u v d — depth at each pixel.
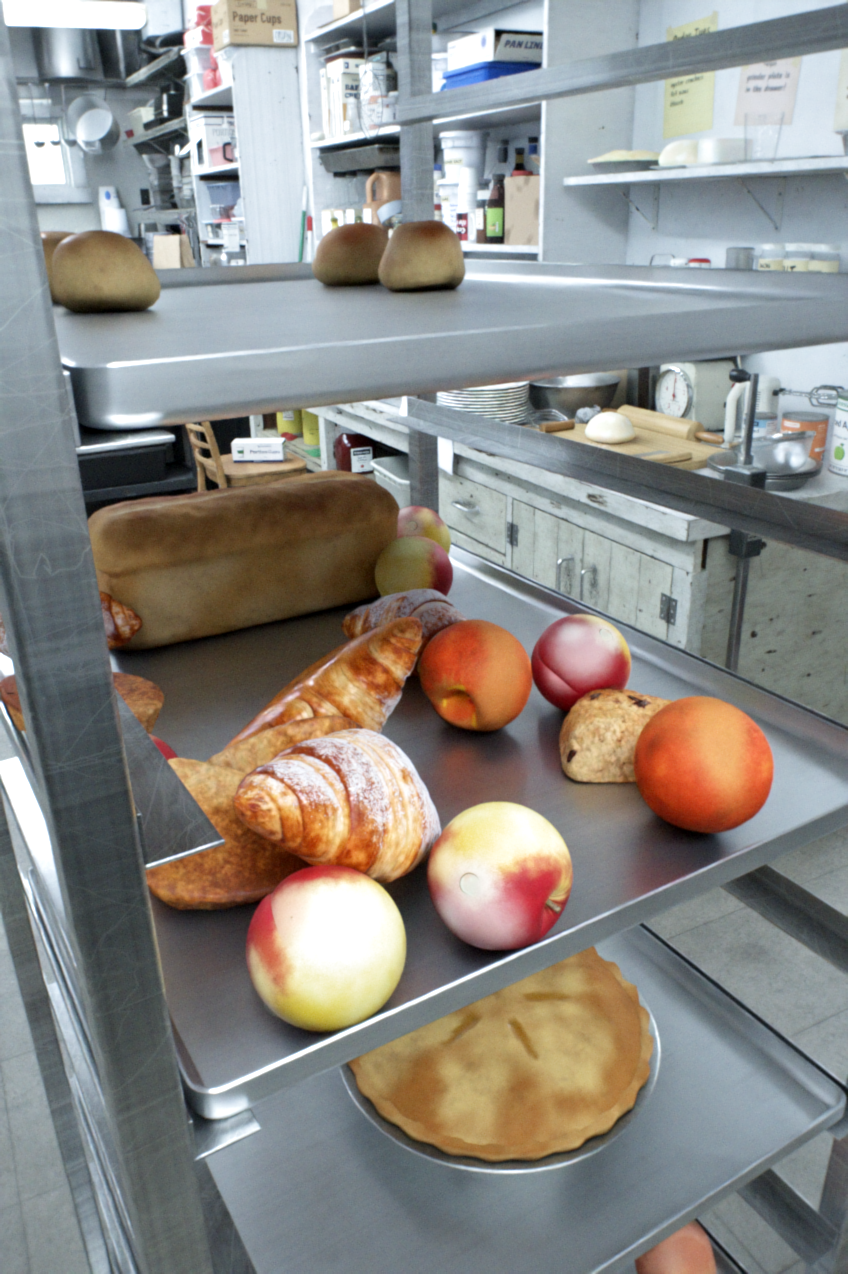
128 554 0.762
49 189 6.951
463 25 3.523
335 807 0.434
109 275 0.597
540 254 2.870
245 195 4.994
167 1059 0.346
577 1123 0.655
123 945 0.320
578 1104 0.663
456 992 0.433
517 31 2.906
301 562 0.840
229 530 0.794
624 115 2.825
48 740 0.283
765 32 0.572
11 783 0.897
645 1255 0.833
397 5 0.885
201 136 5.443
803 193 2.374
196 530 0.783
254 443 3.807
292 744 0.523
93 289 0.598
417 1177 0.666
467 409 2.702
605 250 2.954
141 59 6.678
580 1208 0.642
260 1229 0.634
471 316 0.539
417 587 0.840
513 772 0.623
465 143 3.248
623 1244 0.618
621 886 0.515
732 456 2.275
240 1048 0.420
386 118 3.622
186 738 0.674
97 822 0.300
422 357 0.318
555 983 0.750
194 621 0.812
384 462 3.344
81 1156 1.117
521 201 2.940
